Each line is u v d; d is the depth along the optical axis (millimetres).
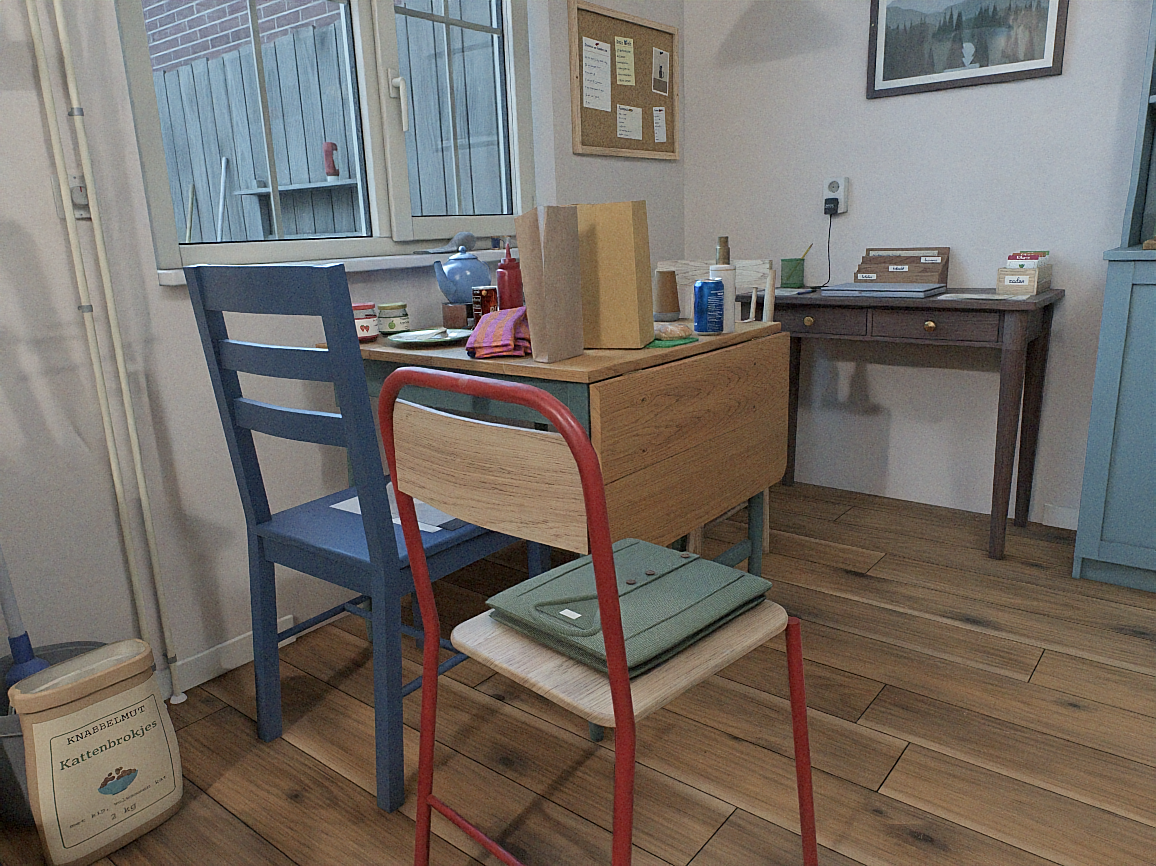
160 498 1801
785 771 1535
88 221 1625
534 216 1480
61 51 1556
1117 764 1524
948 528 2680
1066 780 1486
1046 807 1421
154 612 1822
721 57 3043
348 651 2036
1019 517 2666
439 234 2359
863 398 2977
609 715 937
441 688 1855
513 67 2507
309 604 2133
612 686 880
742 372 1809
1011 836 1358
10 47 1494
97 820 1367
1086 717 1666
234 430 1541
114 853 1397
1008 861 1307
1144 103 2143
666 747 1617
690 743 1627
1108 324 2098
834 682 1821
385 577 1389
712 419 1731
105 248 1618
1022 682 1795
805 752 1204
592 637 1039
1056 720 1659
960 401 2772
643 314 1643
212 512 1897
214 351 1492
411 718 1746
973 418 2758
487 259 2389
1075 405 2564
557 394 1514
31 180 1543
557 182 2671
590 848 1364
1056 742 1591
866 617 2109
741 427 1838
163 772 1447
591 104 2735
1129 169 2357
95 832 1367
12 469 1577
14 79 1505
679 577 1201
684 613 1091
